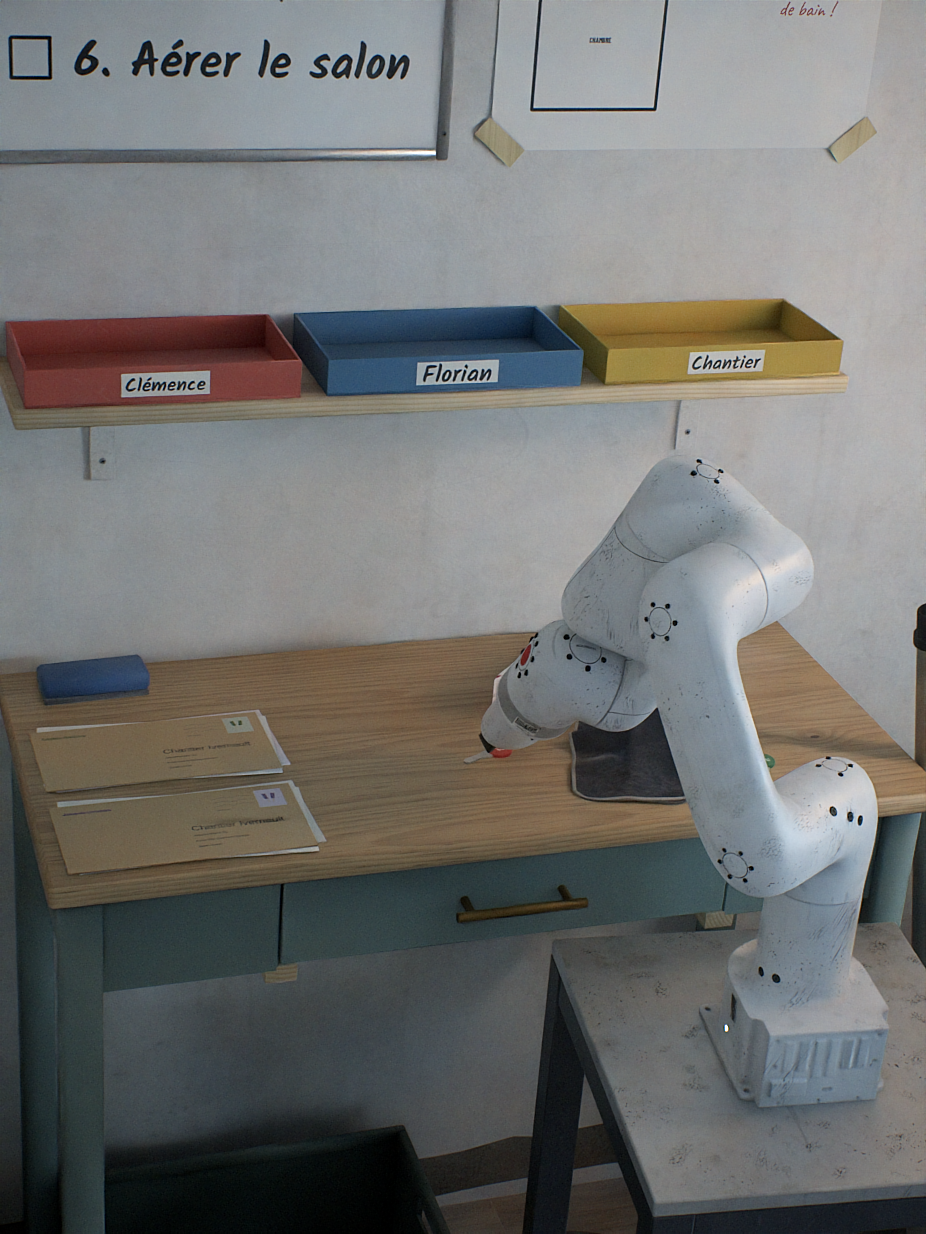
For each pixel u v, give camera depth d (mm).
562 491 2252
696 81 2092
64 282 1992
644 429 2249
